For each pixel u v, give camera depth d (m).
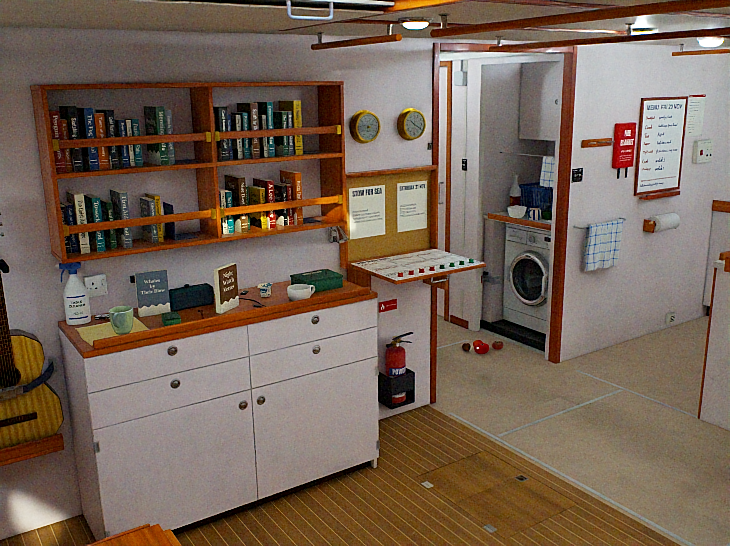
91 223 2.745
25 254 2.818
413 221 3.849
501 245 5.338
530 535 2.958
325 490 3.319
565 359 4.830
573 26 3.086
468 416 4.037
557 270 4.629
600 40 3.090
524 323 5.283
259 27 2.276
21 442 2.844
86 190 2.897
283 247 3.455
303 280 3.260
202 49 3.042
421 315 4.034
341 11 1.848
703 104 5.112
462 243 5.384
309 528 3.033
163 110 2.837
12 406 2.798
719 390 3.825
